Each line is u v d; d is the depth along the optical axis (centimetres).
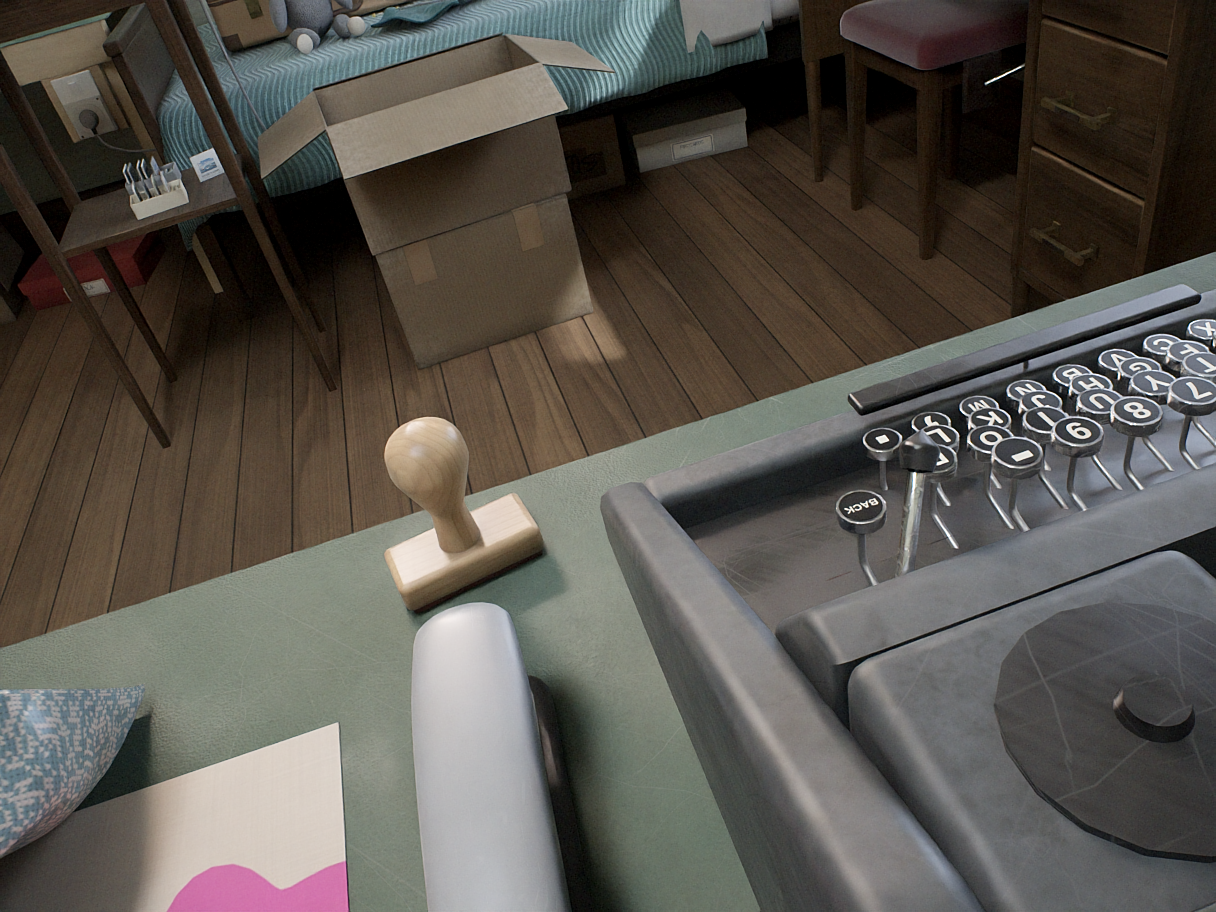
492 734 26.3
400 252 186.3
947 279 191.3
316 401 200.1
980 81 156.0
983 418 31.2
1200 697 15.0
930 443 19.9
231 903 29.9
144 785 34.4
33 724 28.3
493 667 28.1
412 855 30.2
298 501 173.8
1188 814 13.7
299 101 210.3
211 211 175.6
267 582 41.9
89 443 204.3
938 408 36.7
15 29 149.5
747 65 238.4
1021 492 31.1
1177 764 14.3
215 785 33.6
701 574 25.3
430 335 198.3
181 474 188.1
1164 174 123.5
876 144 248.6
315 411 197.0
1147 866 13.5
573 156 249.9
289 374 211.3
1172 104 117.6
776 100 286.8
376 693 35.8
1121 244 135.5
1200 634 16.0
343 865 30.3
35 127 180.9
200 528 173.0
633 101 235.8
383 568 41.2
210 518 174.8
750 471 35.8
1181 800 13.9
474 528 38.7
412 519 43.4
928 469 19.9
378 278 241.2
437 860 24.2
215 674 38.1
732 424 44.5
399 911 28.8
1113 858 13.7
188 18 179.2
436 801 25.2
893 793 15.6
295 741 34.5
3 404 226.5
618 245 230.4
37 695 29.0
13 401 226.7
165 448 196.8
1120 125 128.1
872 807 15.2
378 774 32.9
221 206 175.6
